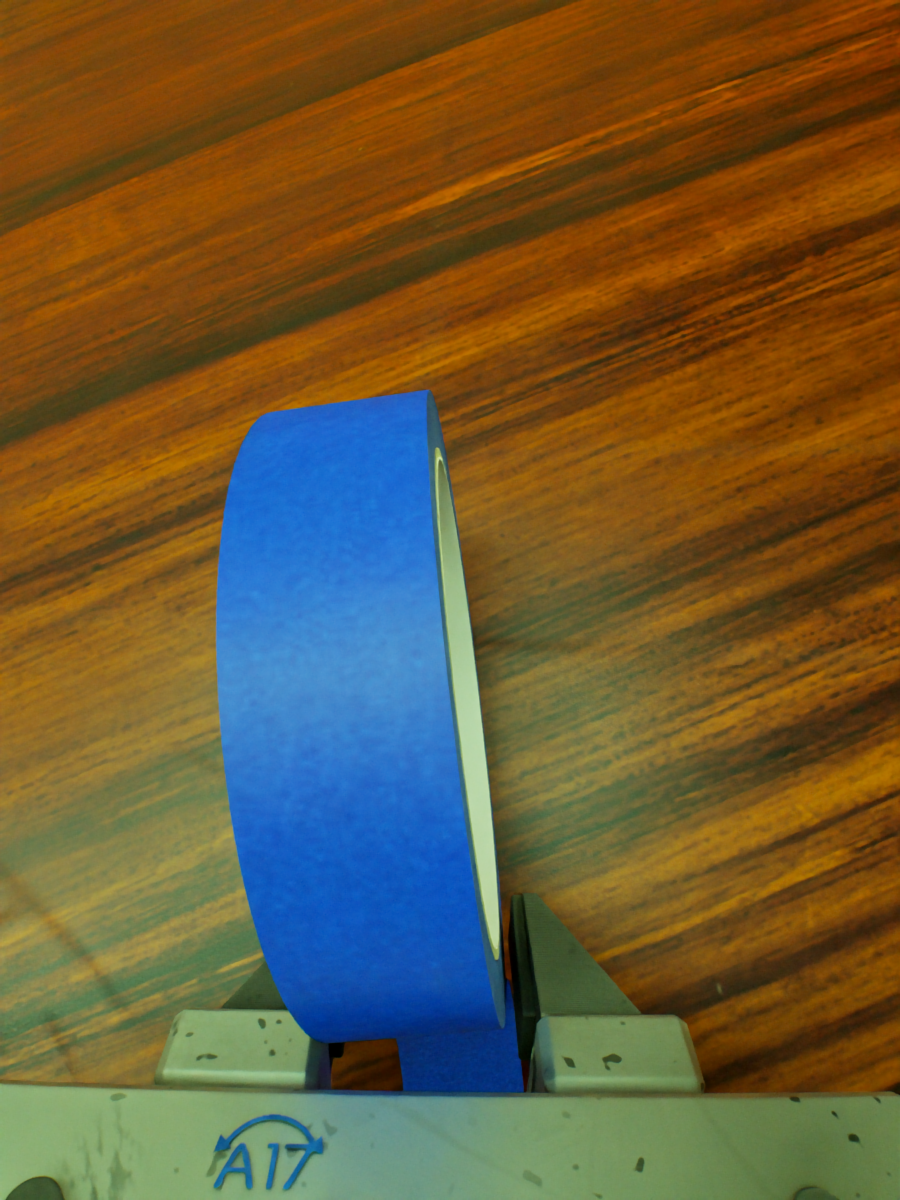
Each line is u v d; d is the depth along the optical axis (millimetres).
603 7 233
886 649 169
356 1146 82
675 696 171
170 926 167
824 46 221
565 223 211
